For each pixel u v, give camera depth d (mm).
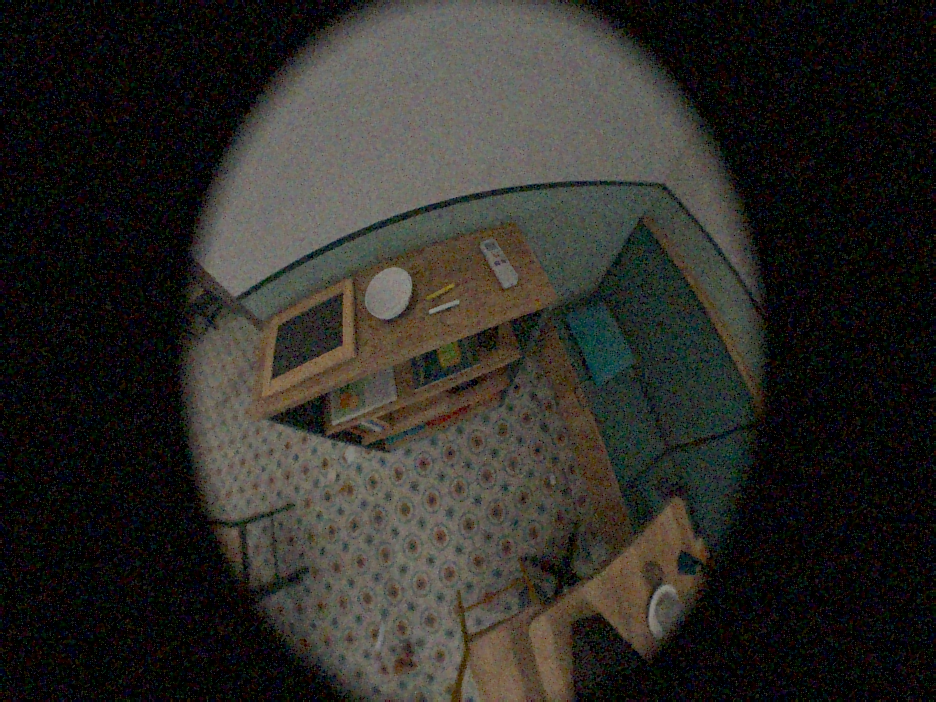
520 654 552
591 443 1008
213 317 1710
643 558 449
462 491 1197
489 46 256
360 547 1044
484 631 625
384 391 700
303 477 1176
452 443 1307
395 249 532
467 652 544
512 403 1407
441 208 493
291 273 433
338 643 800
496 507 1161
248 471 1145
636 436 850
